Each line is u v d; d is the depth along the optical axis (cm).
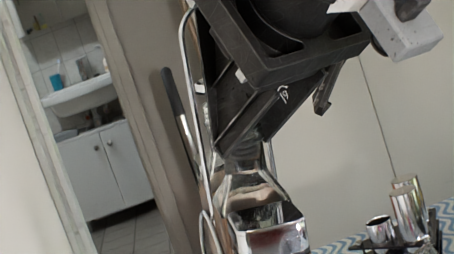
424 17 50.6
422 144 327.1
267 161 323.8
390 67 322.1
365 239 141.1
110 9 370.2
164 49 374.2
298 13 53.4
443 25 321.3
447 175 329.5
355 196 328.1
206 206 70.4
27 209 117.5
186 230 386.0
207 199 68.5
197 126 65.6
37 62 568.8
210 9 54.4
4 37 134.2
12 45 133.8
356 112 323.6
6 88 130.7
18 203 113.5
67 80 571.9
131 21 371.6
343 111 323.2
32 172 129.2
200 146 65.9
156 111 377.7
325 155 325.0
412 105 324.7
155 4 371.3
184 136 325.1
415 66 322.7
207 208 69.9
